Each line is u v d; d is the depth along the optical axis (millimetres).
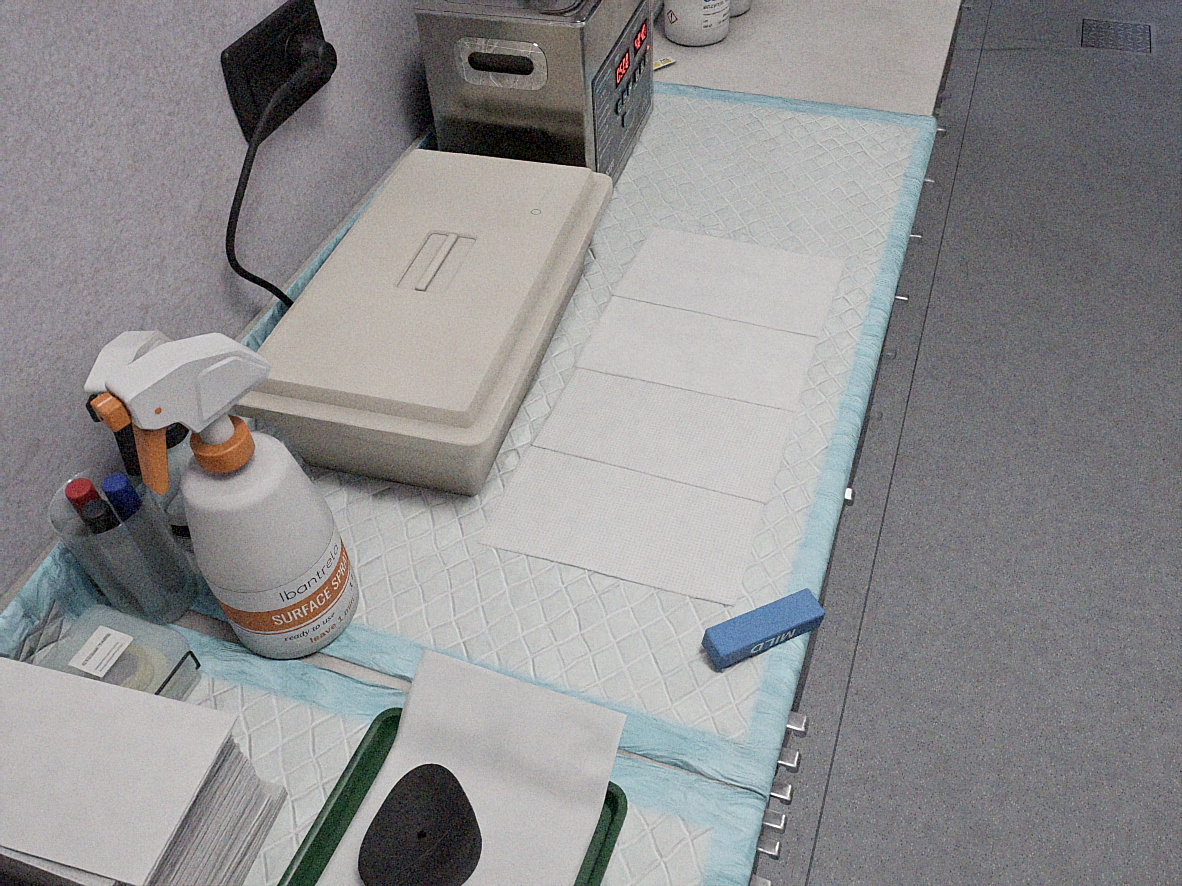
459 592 771
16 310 671
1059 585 1815
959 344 2274
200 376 583
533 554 790
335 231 1000
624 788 657
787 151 1186
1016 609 1785
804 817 1546
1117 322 2299
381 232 908
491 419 757
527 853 627
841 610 1801
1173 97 2977
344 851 634
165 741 568
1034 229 2560
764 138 1208
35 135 656
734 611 747
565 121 997
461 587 774
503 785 656
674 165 1177
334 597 721
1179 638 1729
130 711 582
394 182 964
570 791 646
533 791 652
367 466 841
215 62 799
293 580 678
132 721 578
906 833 1522
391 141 1077
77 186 697
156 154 760
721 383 913
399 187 958
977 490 1977
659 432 876
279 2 856
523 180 956
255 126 849
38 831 535
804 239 1064
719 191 1134
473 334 803
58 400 722
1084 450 2036
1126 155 2774
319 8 910
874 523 1933
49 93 659
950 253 2508
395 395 758
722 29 1381
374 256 883
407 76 1080
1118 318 2309
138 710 583
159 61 743
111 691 592
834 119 1231
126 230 748
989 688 1681
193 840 574
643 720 690
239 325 900
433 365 780
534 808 646
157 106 751
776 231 1076
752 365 930
